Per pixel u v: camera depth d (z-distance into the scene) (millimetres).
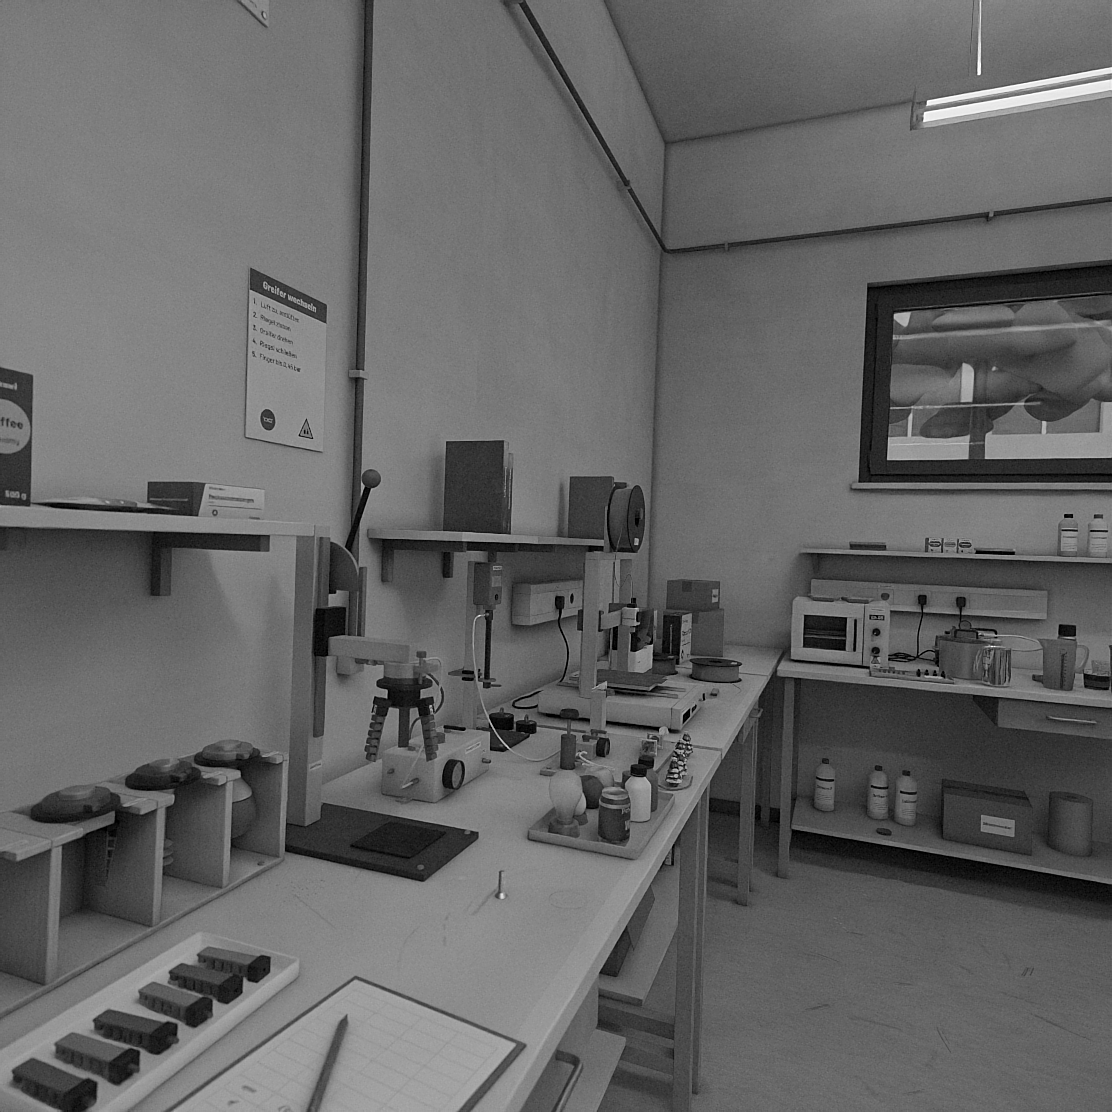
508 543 1945
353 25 1585
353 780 1554
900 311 3789
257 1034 765
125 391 1117
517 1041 761
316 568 1269
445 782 1454
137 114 1123
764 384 3944
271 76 1372
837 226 3818
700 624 3518
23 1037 725
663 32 3256
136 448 1137
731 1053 2121
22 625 991
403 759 1455
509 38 2279
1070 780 3459
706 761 1781
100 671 1096
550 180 2621
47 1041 744
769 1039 2188
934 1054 2159
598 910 1040
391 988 847
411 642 1225
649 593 4166
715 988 2424
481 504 1890
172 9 1175
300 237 1454
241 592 1343
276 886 1080
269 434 1389
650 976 2158
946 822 3283
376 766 1653
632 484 3781
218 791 1054
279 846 1155
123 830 965
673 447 4118
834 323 3821
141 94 1129
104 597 1097
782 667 3262
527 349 2488
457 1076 708
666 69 3501
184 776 998
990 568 3571
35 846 805
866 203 3770
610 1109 1897
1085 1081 2084
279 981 832
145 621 1162
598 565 2108
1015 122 3543
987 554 3367
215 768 1079
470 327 2111
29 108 981
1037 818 3505
